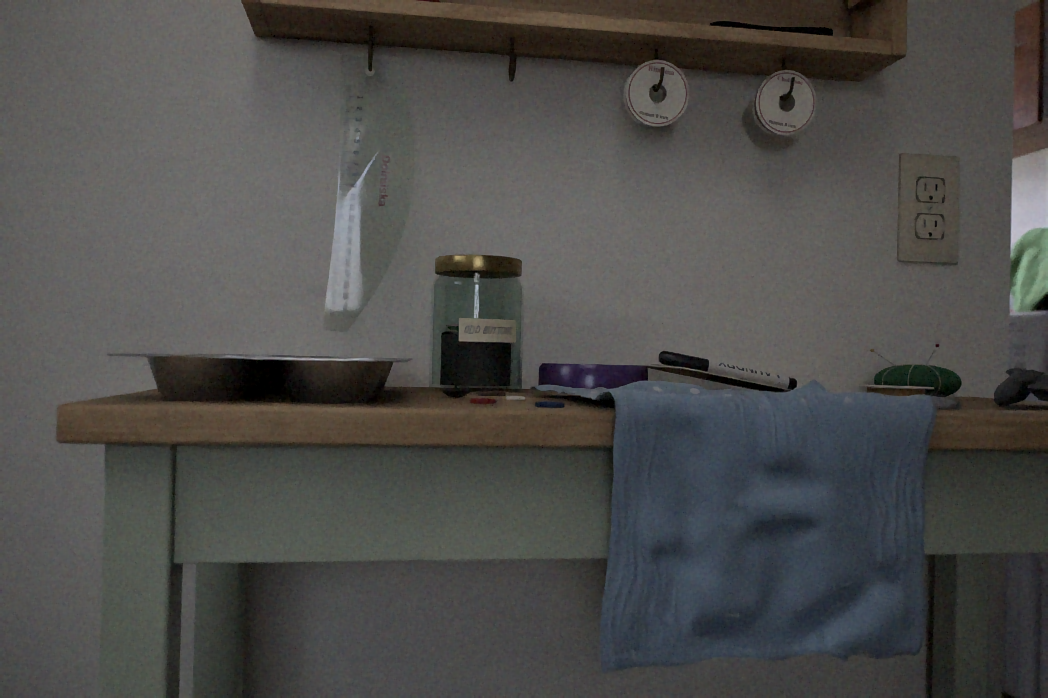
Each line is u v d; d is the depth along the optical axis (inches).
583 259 35.24
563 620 35.05
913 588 22.08
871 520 21.77
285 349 33.43
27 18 32.07
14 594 31.92
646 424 20.81
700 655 21.13
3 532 31.87
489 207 34.66
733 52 33.84
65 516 32.20
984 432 22.75
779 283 36.52
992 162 38.05
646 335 35.63
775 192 36.51
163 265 32.76
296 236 33.51
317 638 33.57
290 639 33.41
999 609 38.02
